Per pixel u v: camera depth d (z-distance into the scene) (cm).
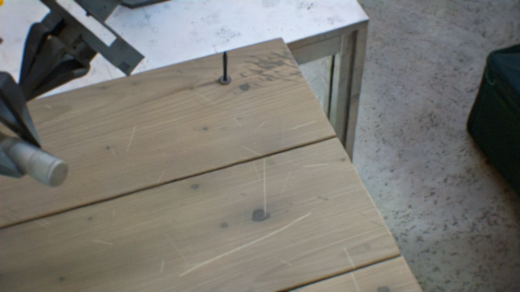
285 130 126.4
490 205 210.8
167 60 144.7
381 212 209.3
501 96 203.9
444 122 224.7
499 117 207.7
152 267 113.7
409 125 223.9
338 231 117.2
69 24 103.7
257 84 131.1
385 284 112.8
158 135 125.5
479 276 200.0
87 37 102.3
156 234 116.5
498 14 246.5
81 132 125.6
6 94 101.6
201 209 118.8
